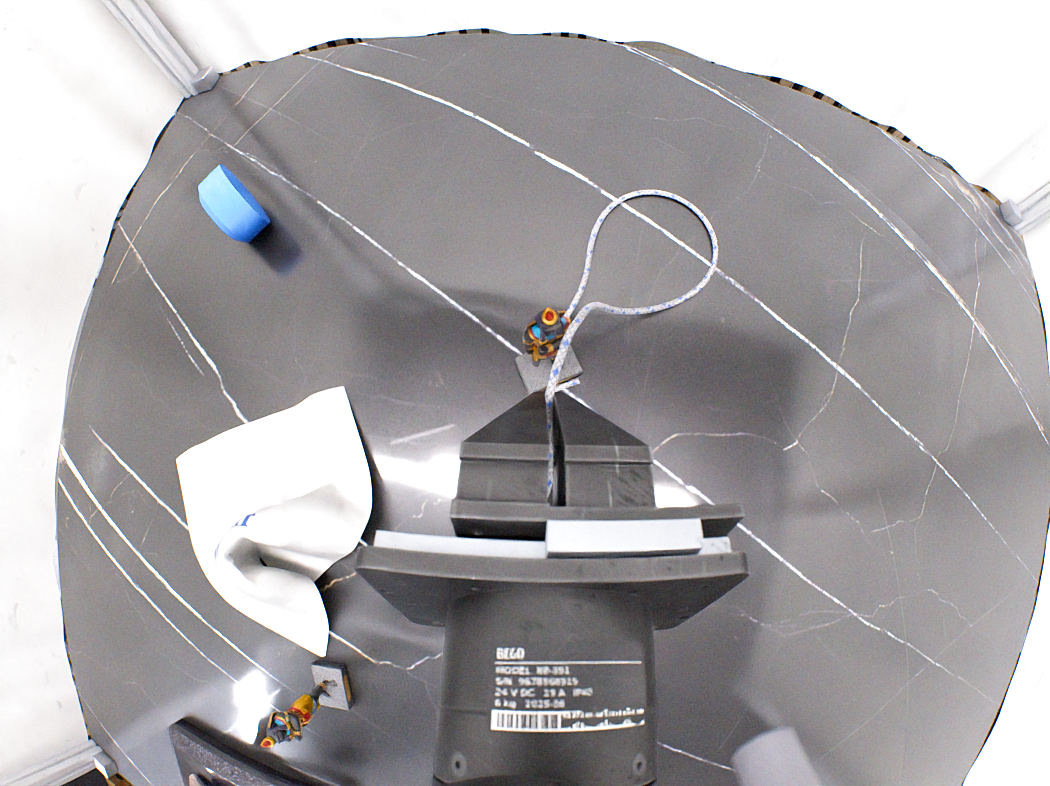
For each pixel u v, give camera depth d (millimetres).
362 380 296
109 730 241
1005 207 289
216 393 301
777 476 271
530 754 73
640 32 333
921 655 230
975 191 306
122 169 329
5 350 215
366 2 310
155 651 264
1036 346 268
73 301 311
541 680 84
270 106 356
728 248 300
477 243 309
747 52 308
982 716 193
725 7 263
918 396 272
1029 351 268
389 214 317
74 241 289
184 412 300
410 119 335
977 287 285
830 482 267
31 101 144
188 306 317
